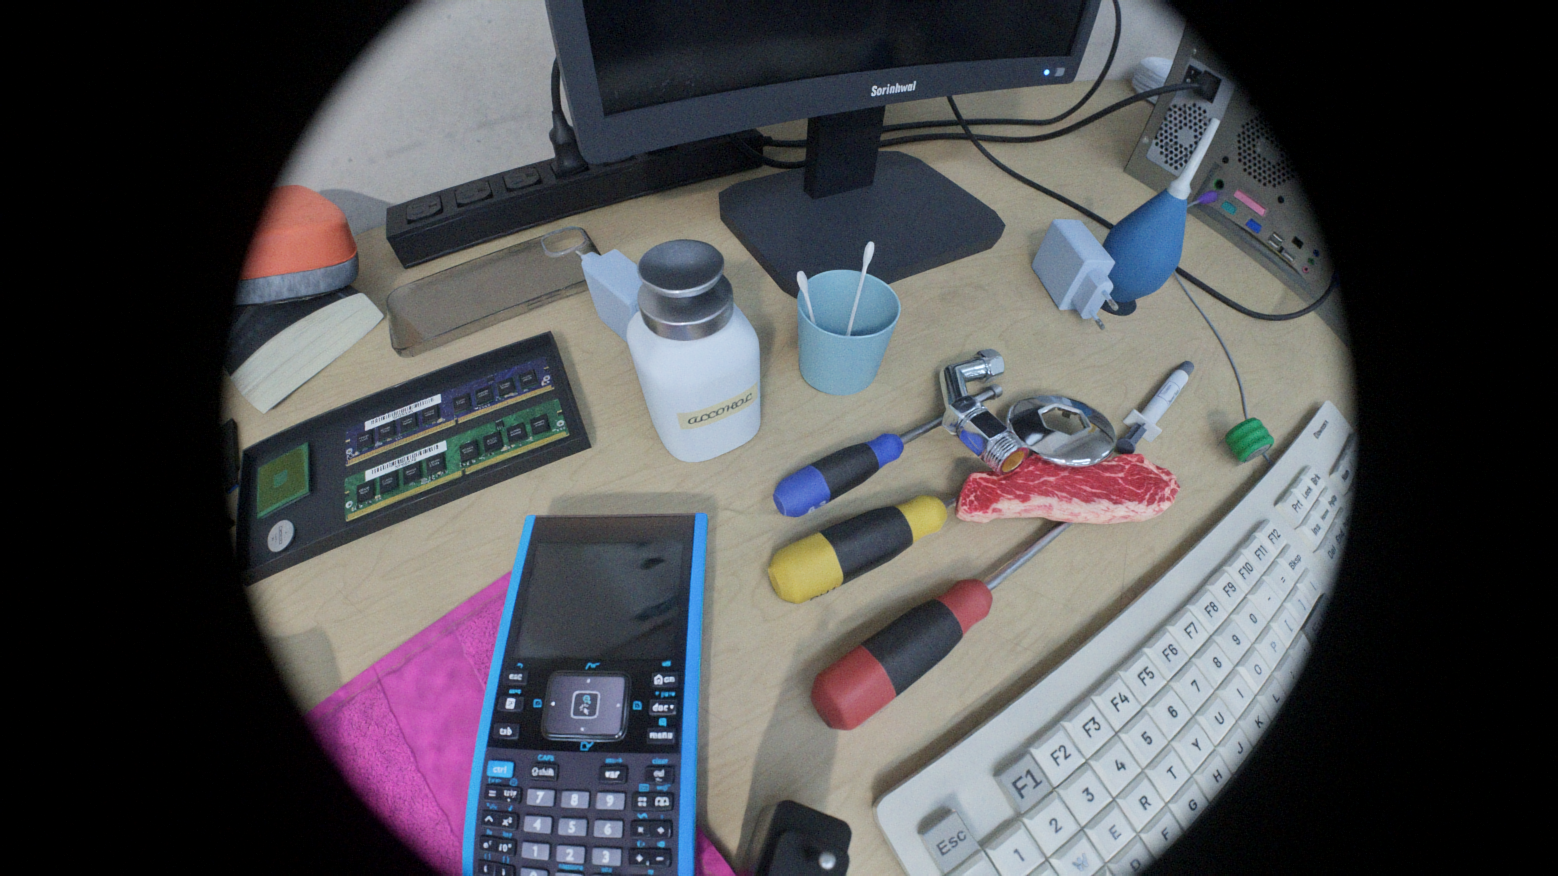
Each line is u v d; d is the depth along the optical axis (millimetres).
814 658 221
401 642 213
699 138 292
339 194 377
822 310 319
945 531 260
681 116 276
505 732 176
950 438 296
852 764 196
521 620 204
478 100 391
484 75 379
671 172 438
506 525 252
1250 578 227
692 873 155
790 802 146
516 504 259
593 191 414
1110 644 215
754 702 209
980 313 365
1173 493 260
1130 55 750
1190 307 387
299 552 225
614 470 274
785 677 216
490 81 385
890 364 330
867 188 440
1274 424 315
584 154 264
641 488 268
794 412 303
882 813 176
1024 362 337
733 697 210
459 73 366
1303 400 331
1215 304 393
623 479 271
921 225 408
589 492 266
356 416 286
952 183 455
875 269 369
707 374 225
